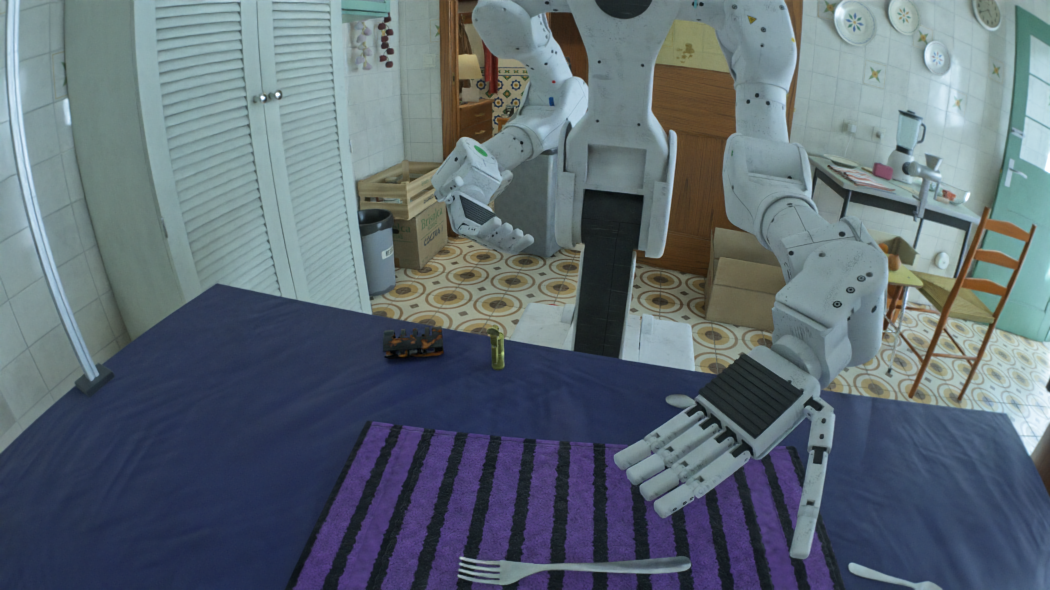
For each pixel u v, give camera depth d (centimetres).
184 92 83.5
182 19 75.3
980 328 202.0
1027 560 24.9
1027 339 188.0
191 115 87.1
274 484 42.7
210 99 91.5
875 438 47.2
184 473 42.0
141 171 80.4
